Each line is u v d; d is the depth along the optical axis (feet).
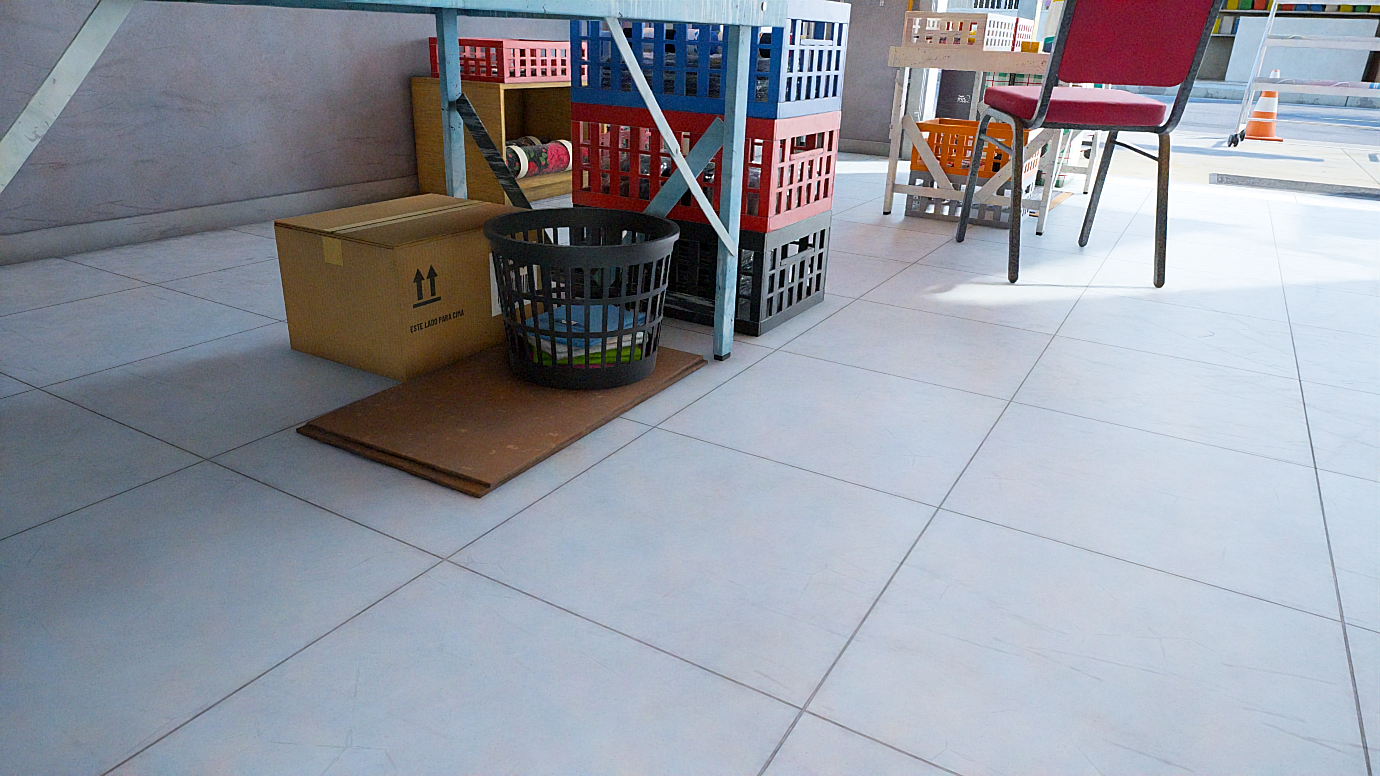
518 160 9.975
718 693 2.717
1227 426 4.825
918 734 2.588
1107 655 2.959
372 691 2.667
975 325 6.384
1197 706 2.744
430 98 9.772
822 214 6.417
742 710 2.653
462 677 2.740
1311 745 2.606
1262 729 2.661
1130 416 4.904
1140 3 6.767
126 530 3.440
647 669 2.807
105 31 2.163
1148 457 4.417
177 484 3.791
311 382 4.909
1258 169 15.841
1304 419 4.961
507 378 4.940
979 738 2.582
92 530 3.431
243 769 2.372
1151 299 7.244
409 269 4.782
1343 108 37.237
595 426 4.456
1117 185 13.307
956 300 6.987
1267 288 7.739
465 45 9.507
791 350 5.720
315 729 2.516
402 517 3.610
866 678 2.807
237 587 3.125
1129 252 8.904
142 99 7.503
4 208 6.811
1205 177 14.522
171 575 3.177
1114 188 13.005
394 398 4.618
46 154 6.976
